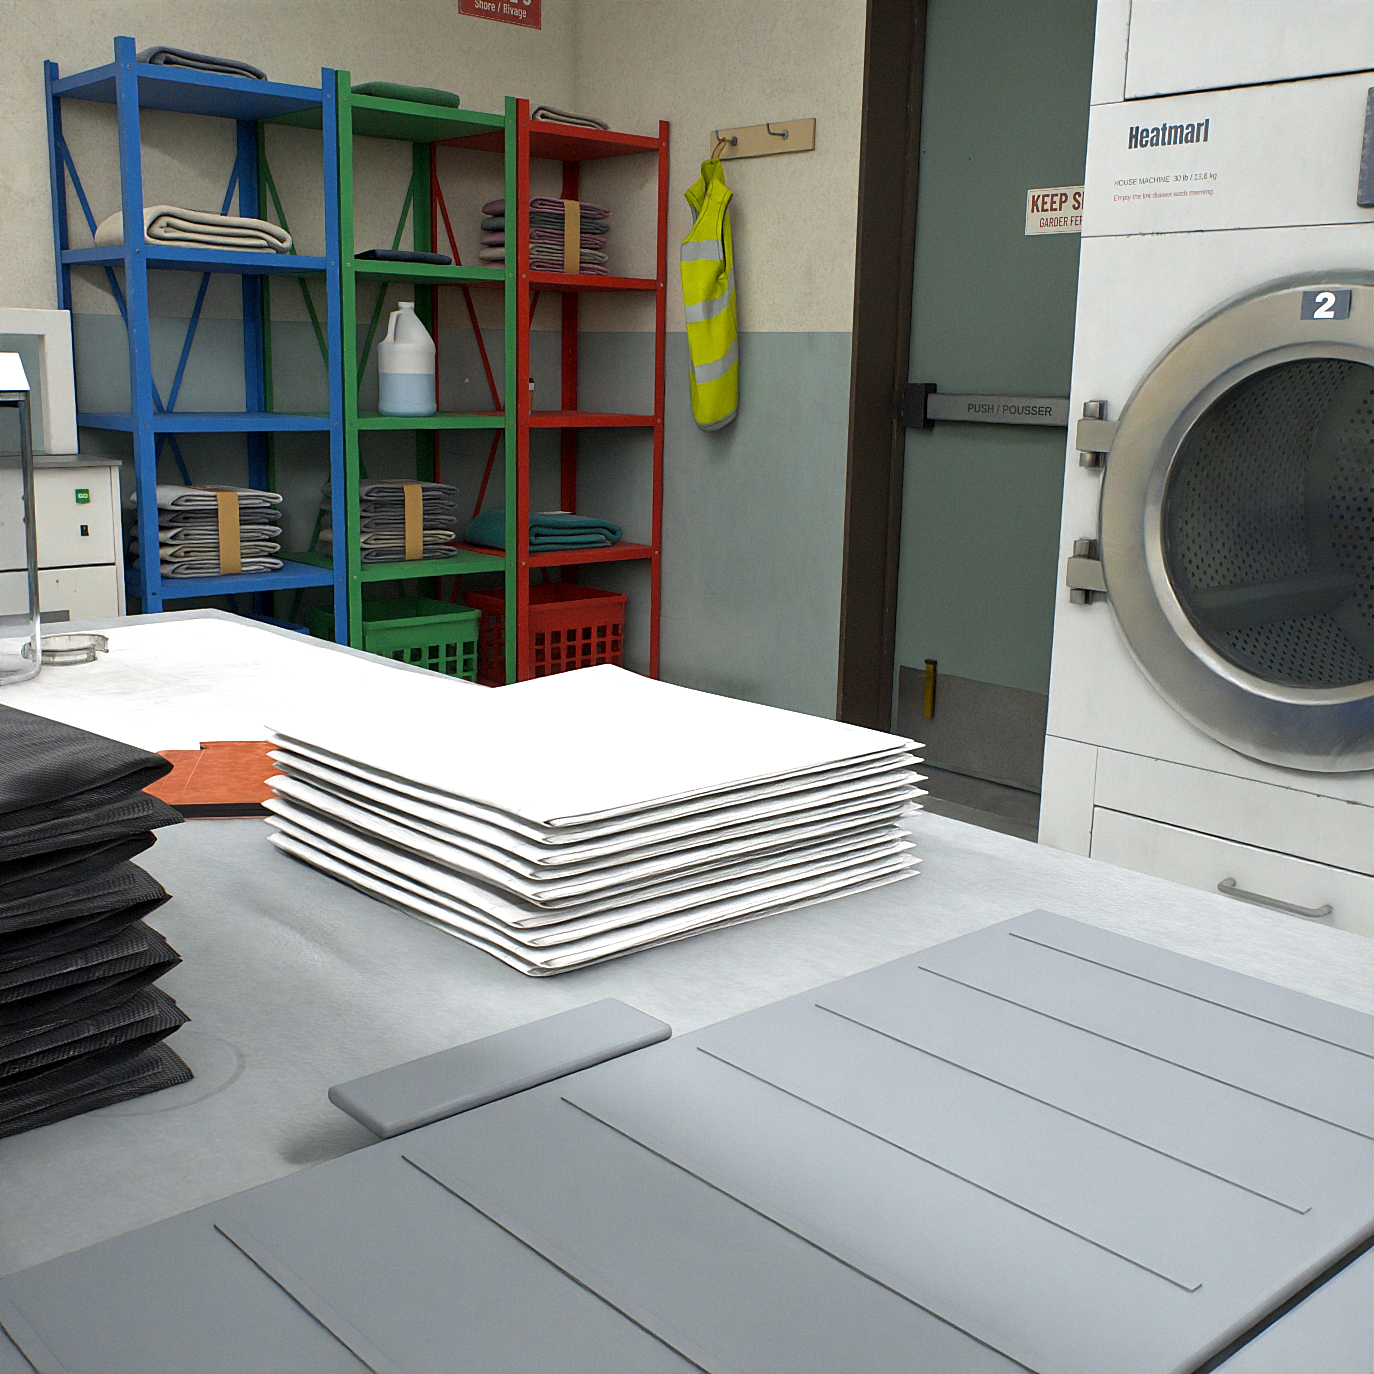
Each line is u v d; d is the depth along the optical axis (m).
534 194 4.877
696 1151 0.399
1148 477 2.188
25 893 0.426
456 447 4.842
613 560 4.739
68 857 0.431
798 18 4.190
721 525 4.651
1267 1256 0.357
